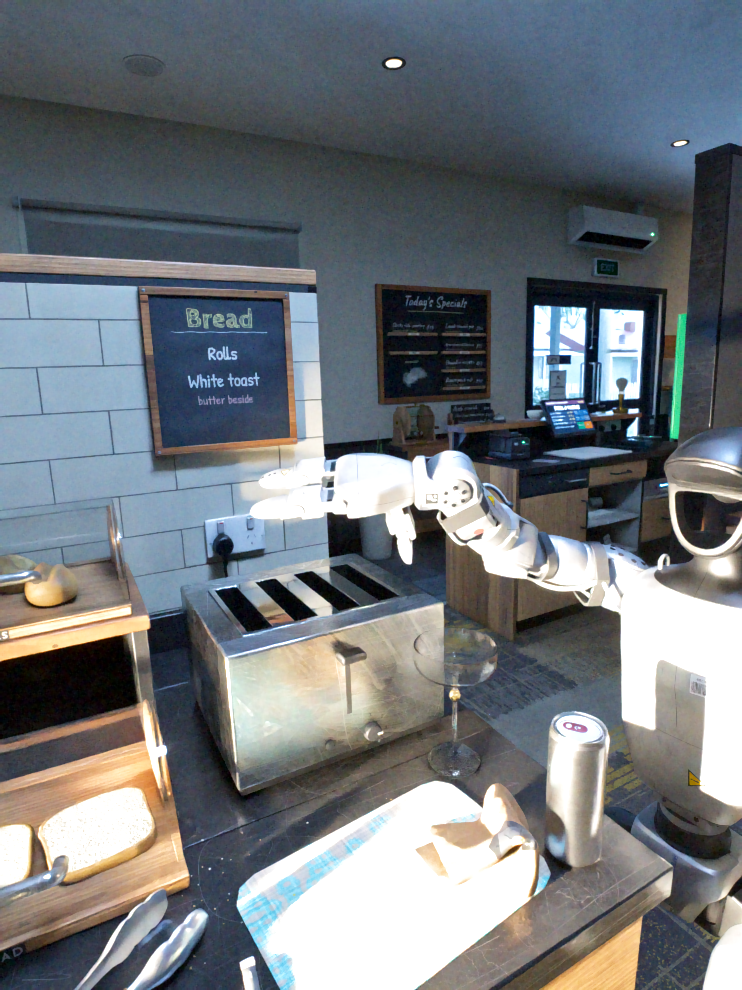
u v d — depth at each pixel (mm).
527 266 5010
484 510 612
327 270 4134
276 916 526
